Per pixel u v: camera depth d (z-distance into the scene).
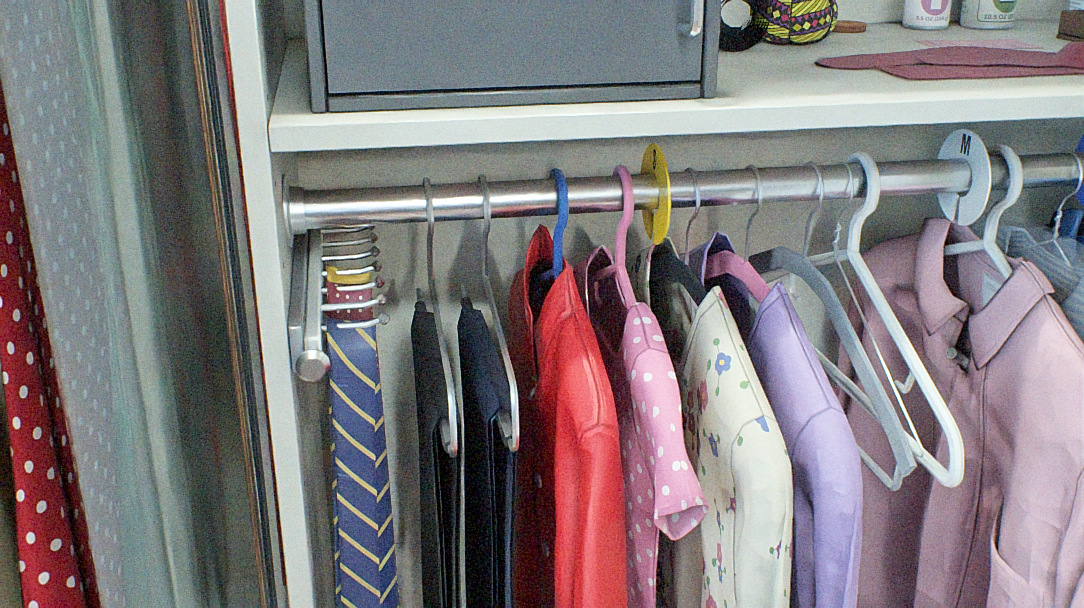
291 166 1.064
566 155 1.277
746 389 0.856
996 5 1.217
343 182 1.238
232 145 1.199
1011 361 0.994
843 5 1.274
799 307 1.411
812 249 1.384
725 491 0.889
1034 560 0.973
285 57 1.041
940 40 1.143
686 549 1.008
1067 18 1.140
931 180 0.991
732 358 0.879
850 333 0.927
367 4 0.767
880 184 0.982
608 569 0.852
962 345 1.143
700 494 0.828
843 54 1.055
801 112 0.820
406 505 1.407
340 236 1.260
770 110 0.815
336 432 0.881
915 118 0.840
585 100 0.821
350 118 0.773
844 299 1.420
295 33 1.169
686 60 0.826
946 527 1.150
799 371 0.877
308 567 0.884
